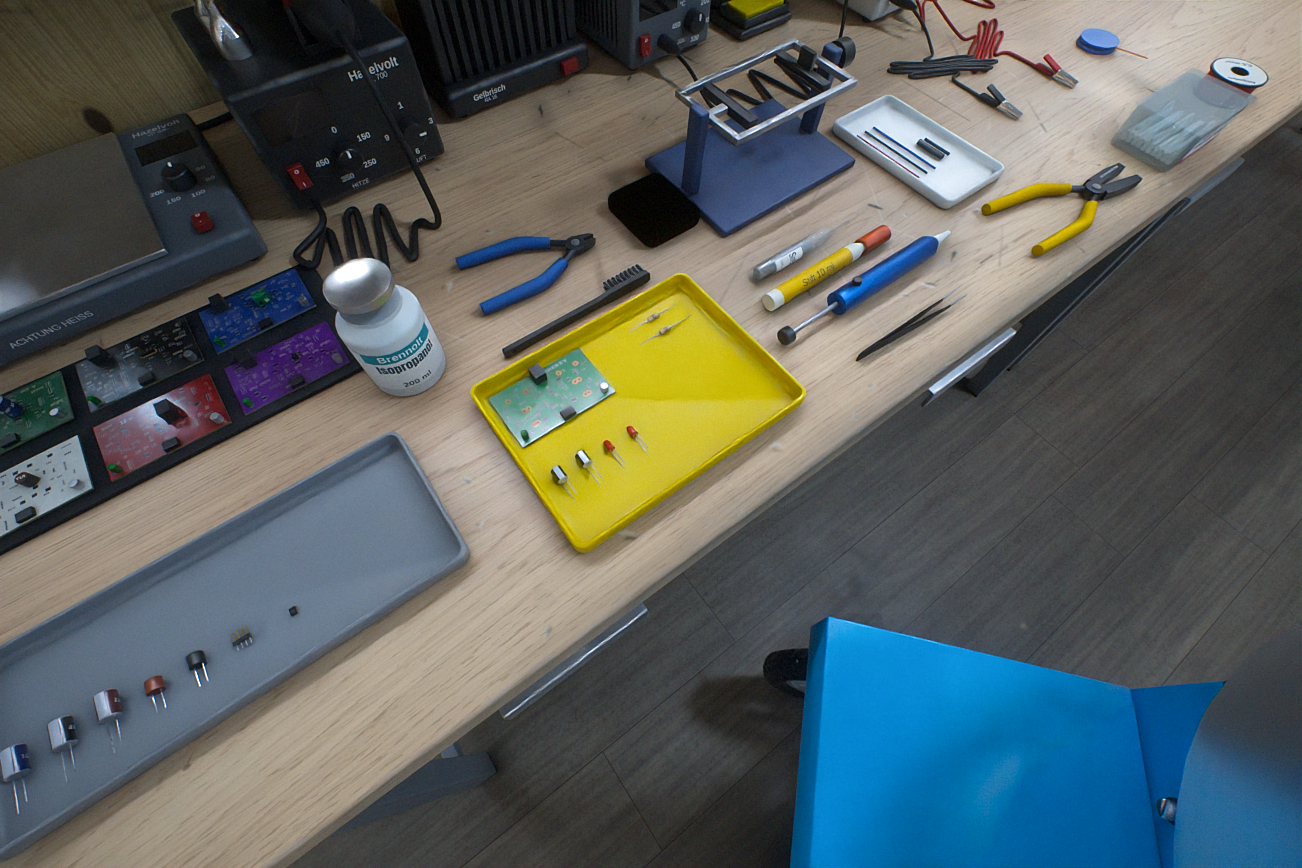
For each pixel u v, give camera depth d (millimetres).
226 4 469
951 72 614
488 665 324
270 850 282
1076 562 1226
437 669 323
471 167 538
